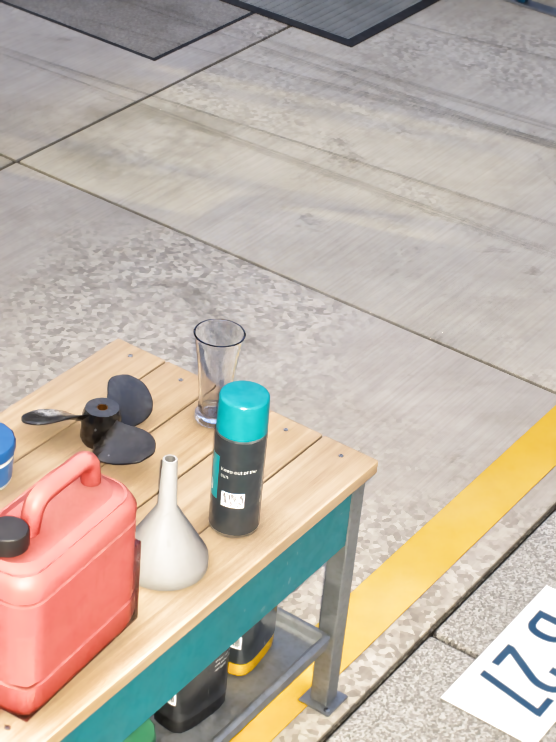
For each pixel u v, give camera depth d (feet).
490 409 11.166
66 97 14.293
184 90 14.577
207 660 7.569
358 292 12.194
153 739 7.774
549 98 15.019
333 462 8.133
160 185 13.217
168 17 15.760
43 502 6.474
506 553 10.040
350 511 8.223
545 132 14.478
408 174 13.682
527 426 11.046
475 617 9.546
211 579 7.400
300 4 16.192
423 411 11.088
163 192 13.132
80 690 6.812
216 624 7.508
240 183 13.344
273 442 8.222
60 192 13.005
